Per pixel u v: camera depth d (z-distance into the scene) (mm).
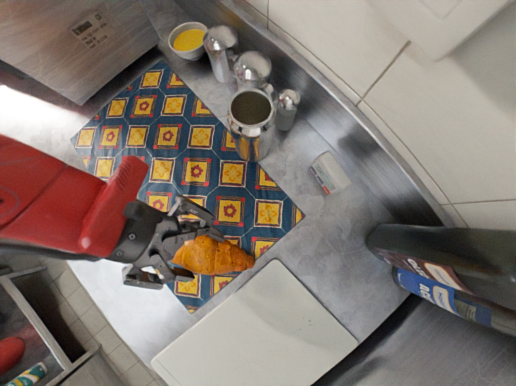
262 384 267
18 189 87
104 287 291
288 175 317
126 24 265
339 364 297
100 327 1101
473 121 128
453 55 113
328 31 176
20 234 94
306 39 207
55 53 237
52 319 1099
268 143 257
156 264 194
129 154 316
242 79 248
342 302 295
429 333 231
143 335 283
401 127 194
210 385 265
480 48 103
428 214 227
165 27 349
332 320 281
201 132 322
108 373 1039
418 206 235
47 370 885
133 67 338
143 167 137
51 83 256
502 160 129
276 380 268
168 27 349
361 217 311
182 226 232
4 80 331
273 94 271
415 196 228
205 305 292
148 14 353
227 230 305
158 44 344
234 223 306
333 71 217
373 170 270
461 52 109
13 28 209
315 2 161
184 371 267
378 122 218
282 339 276
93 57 268
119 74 336
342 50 182
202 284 295
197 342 273
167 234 195
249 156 279
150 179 312
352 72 195
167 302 291
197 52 305
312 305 283
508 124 114
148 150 316
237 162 317
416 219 257
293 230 307
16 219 89
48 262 1141
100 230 95
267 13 219
